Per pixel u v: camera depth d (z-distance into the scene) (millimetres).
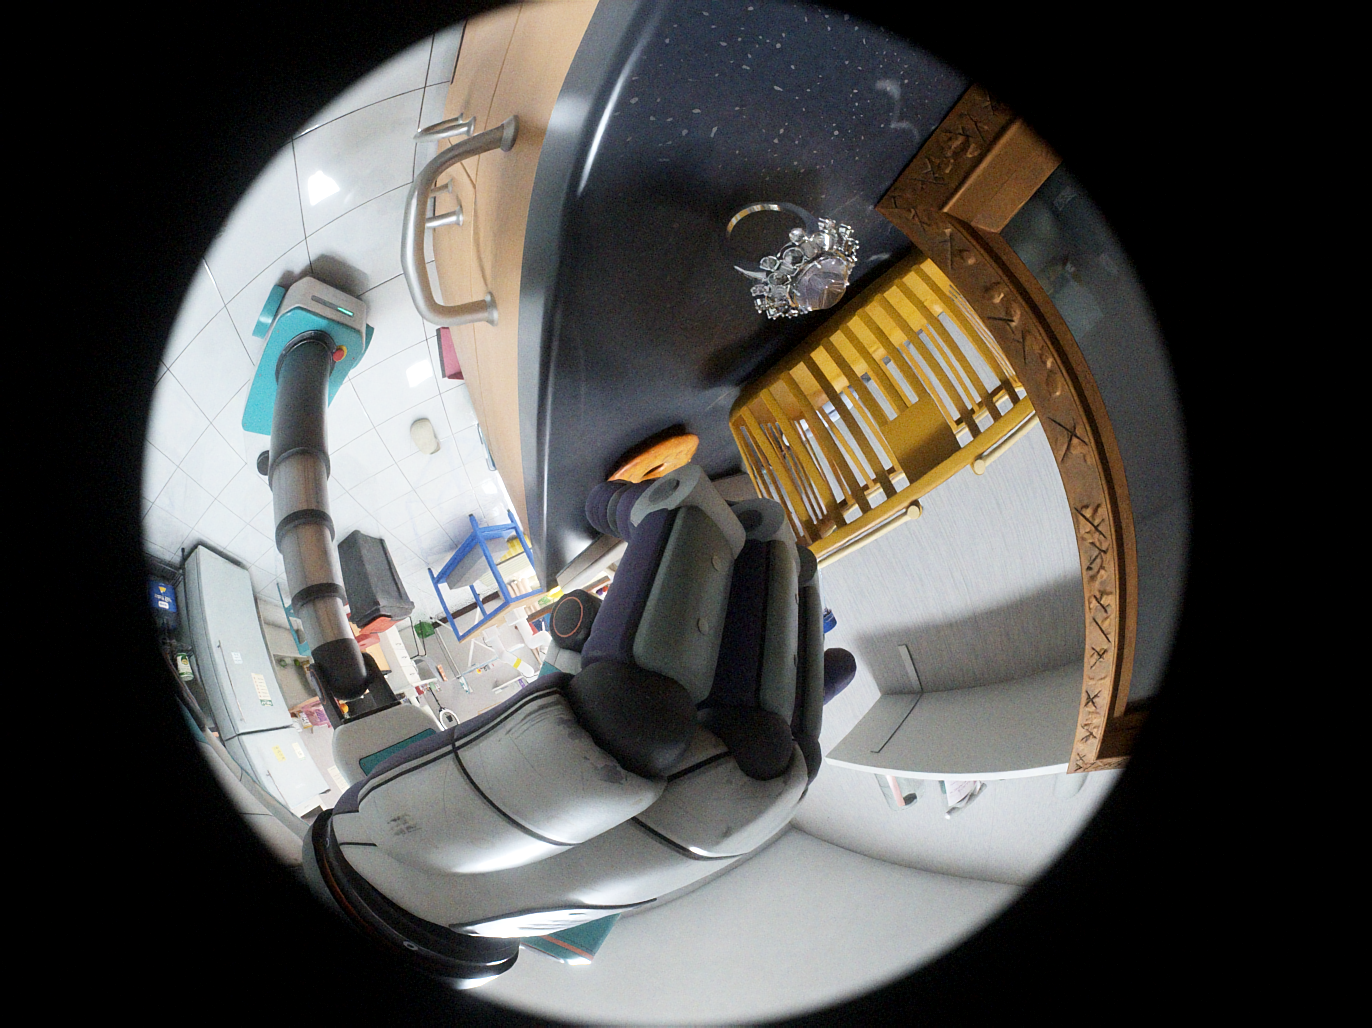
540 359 86
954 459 96
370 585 1372
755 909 649
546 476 147
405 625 3581
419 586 2786
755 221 68
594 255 60
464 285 237
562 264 59
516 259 109
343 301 457
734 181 52
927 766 254
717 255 76
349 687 300
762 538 70
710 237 69
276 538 291
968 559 305
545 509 181
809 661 67
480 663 4313
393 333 776
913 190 51
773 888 762
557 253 56
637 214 54
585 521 243
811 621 74
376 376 861
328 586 339
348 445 994
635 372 112
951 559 328
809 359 133
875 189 60
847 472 130
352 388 811
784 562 65
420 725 358
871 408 120
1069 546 170
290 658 1154
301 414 357
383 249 494
